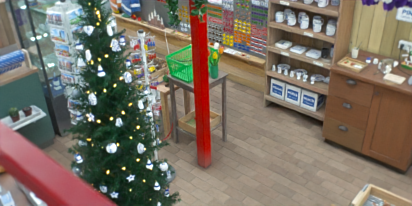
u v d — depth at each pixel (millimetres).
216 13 5313
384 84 3631
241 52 5318
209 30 5518
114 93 2488
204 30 3418
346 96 3963
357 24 4166
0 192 2618
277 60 4897
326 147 4361
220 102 5177
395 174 3982
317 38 4163
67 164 4248
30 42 6957
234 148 4393
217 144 4458
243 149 4372
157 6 6028
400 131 3755
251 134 4593
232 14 5148
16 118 3954
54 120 4545
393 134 3813
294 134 4570
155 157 3950
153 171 2795
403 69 3837
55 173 533
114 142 2672
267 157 4252
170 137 4569
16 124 3937
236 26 5199
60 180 522
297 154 4278
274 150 4344
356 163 4133
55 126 4598
